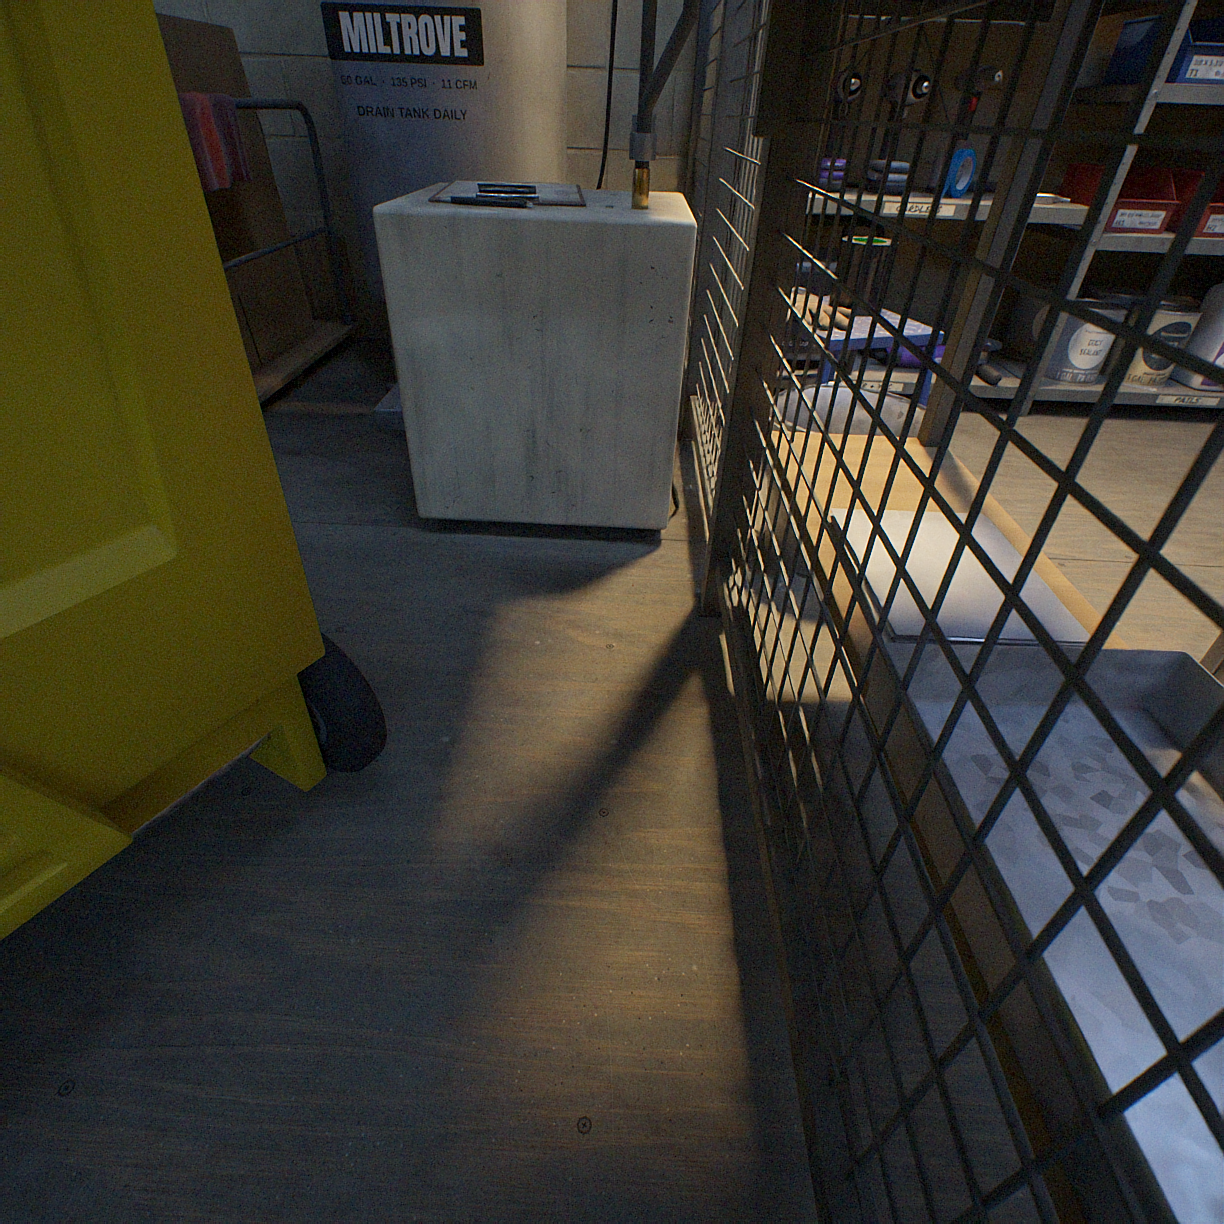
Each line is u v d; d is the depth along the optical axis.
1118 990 0.311
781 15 0.597
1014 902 0.291
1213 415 1.907
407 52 1.296
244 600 0.548
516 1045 0.570
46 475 0.417
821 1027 0.487
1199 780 0.414
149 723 0.512
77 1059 0.551
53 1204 0.479
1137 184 1.708
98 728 0.479
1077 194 1.727
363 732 0.701
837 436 0.845
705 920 0.664
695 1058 0.566
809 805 0.779
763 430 0.884
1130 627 1.079
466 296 0.992
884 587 0.548
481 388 1.072
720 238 1.375
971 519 0.311
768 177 0.719
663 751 0.837
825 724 0.884
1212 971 0.319
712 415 1.255
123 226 0.390
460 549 1.200
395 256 0.964
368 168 1.455
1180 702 0.439
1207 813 0.394
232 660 0.558
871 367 1.895
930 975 0.628
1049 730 0.251
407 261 0.967
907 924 0.667
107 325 0.412
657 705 0.902
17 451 0.400
